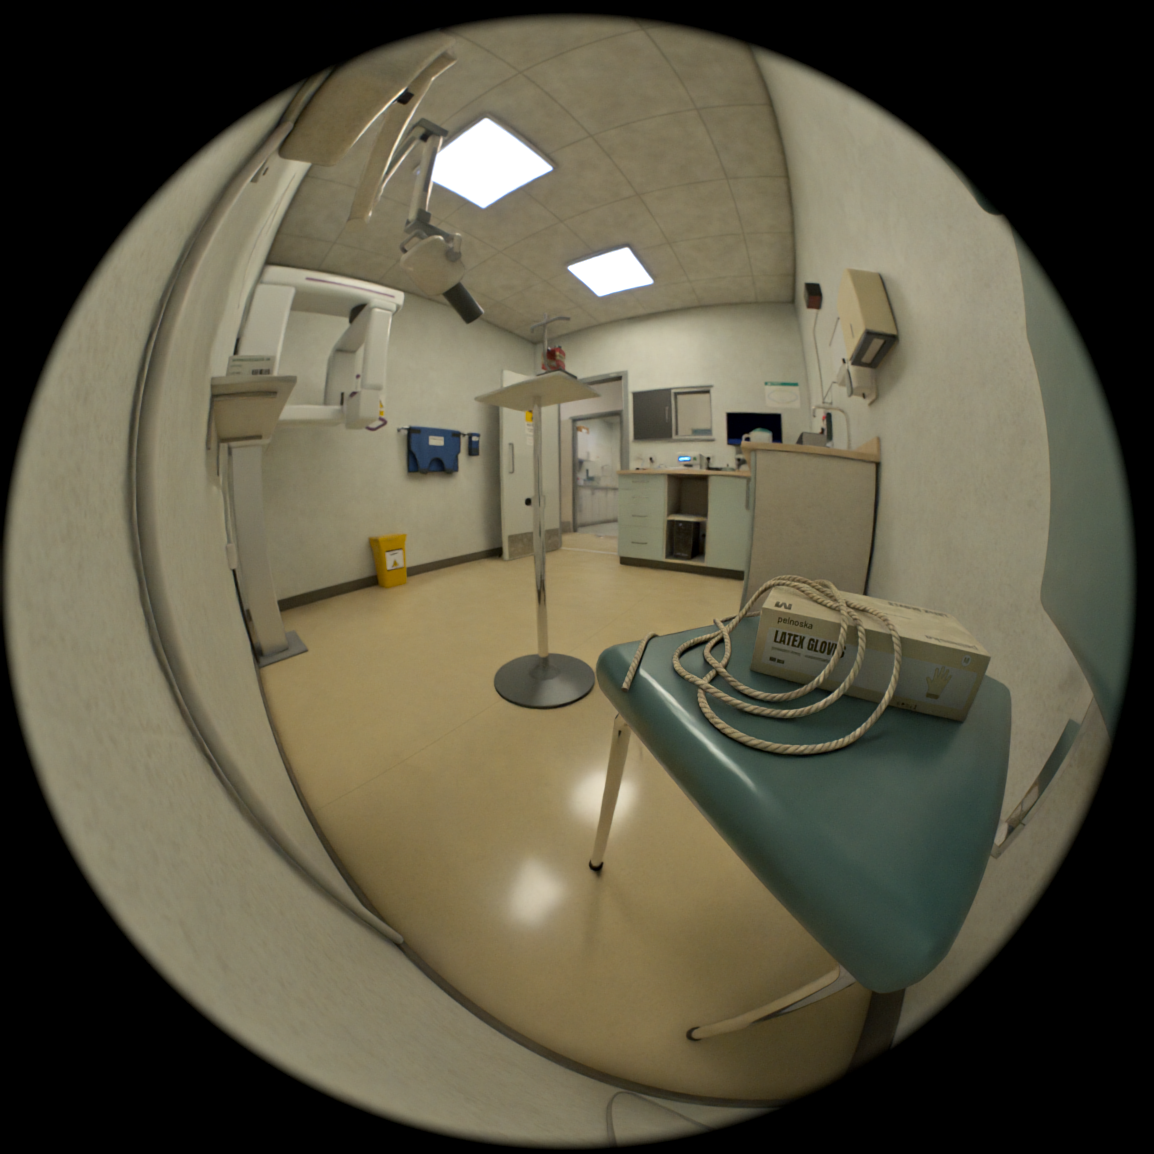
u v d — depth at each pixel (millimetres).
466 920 333
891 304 373
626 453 3301
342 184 514
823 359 1386
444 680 1139
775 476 1040
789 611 240
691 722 213
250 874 65
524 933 321
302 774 579
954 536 350
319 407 1200
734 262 1561
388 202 835
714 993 170
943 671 138
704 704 220
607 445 8514
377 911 300
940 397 316
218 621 345
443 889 389
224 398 361
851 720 176
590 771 729
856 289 427
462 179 796
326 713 853
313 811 482
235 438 631
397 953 184
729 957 231
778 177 530
